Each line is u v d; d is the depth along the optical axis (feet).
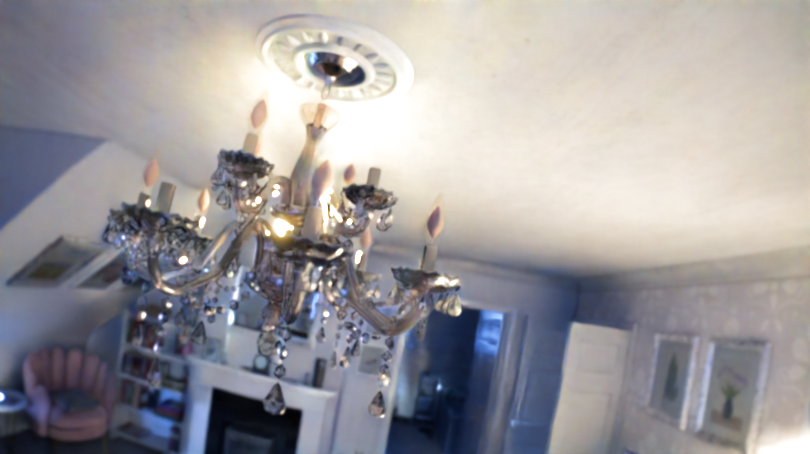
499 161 3.846
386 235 10.175
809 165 2.326
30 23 2.261
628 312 9.088
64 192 5.631
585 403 8.403
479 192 5.007
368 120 3.458
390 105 3.100
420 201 6.037
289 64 2.646
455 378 21.769
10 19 2.188
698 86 1.958
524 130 3.080
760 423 4.456
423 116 3.193
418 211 6.746
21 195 5.205
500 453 11.532
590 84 2.257
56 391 8.874
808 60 1.428
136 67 2.949
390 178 5.122
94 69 3.033
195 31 2.362
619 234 5.671
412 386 21.674
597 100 2.409
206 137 4.645
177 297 12.111
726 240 4.747
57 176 5.253
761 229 3.973
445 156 3.998
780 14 1.261
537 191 4.513
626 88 2.194
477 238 8.245
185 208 8.866
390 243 11.610
